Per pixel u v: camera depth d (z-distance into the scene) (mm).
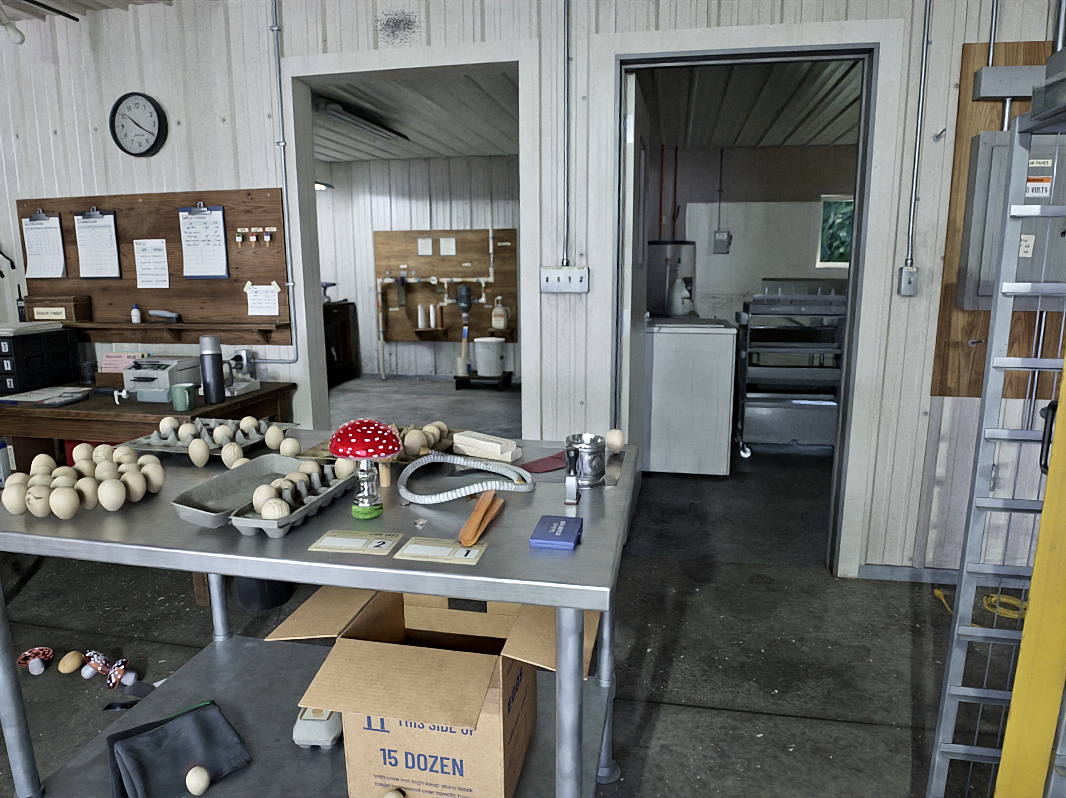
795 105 4891
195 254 3070
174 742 1412
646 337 4043
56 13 2876
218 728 1455
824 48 2453
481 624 1521
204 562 1019
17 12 2972
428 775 1257
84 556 1063
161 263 3126
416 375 7763
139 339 3229
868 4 2423
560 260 2814
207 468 1435
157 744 1401
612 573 943
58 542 1068
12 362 2816
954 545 2729
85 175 3160
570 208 2764
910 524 2747
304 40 2836
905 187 2516
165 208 3071
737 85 4354
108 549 1050
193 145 3026
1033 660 892
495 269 7340
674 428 4113
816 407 4402
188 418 2408
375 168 7414
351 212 7546
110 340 3262
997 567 1200
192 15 2908
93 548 1056
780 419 4455
